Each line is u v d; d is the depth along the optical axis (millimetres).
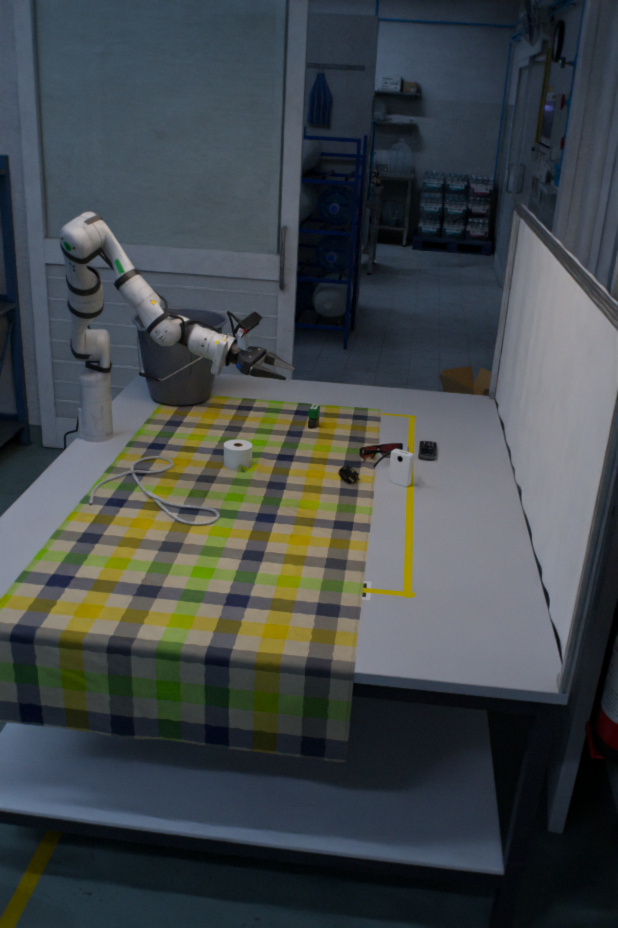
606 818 2229
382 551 2059
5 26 3593
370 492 2354
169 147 3699
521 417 2504
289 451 2586
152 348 2786
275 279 3805
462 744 2154
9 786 1945
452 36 9978
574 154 3487
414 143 10494
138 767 2025
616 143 3262
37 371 4132
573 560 1703
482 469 2538
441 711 2266
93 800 1923
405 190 10722
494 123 10282
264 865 2064
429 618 1807
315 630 1746
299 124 3540
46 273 3945
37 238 3877
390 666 1650
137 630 1714
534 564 2038
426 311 7360
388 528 2168
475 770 2072
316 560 2003
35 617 1735
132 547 2014
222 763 2052
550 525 1963
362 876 2049
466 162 10497
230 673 1656
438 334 6684
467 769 2074
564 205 3569
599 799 2312
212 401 2952
